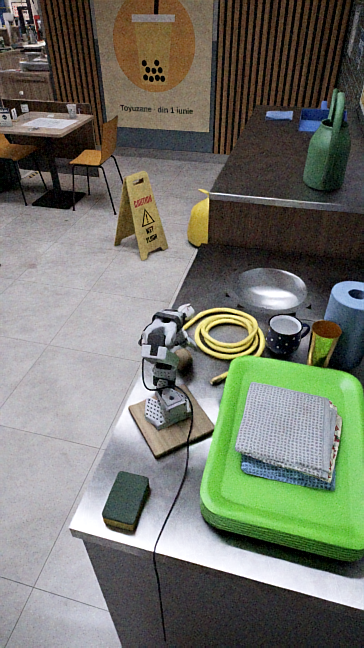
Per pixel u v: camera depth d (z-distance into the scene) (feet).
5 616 4.642
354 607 2.164
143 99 15.853
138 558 2.520
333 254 4.955
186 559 2.352
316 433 2.676
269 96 14.718
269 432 2.682
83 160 12.457
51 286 9.806
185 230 12.026
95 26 14.765
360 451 2.645
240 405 3.015
